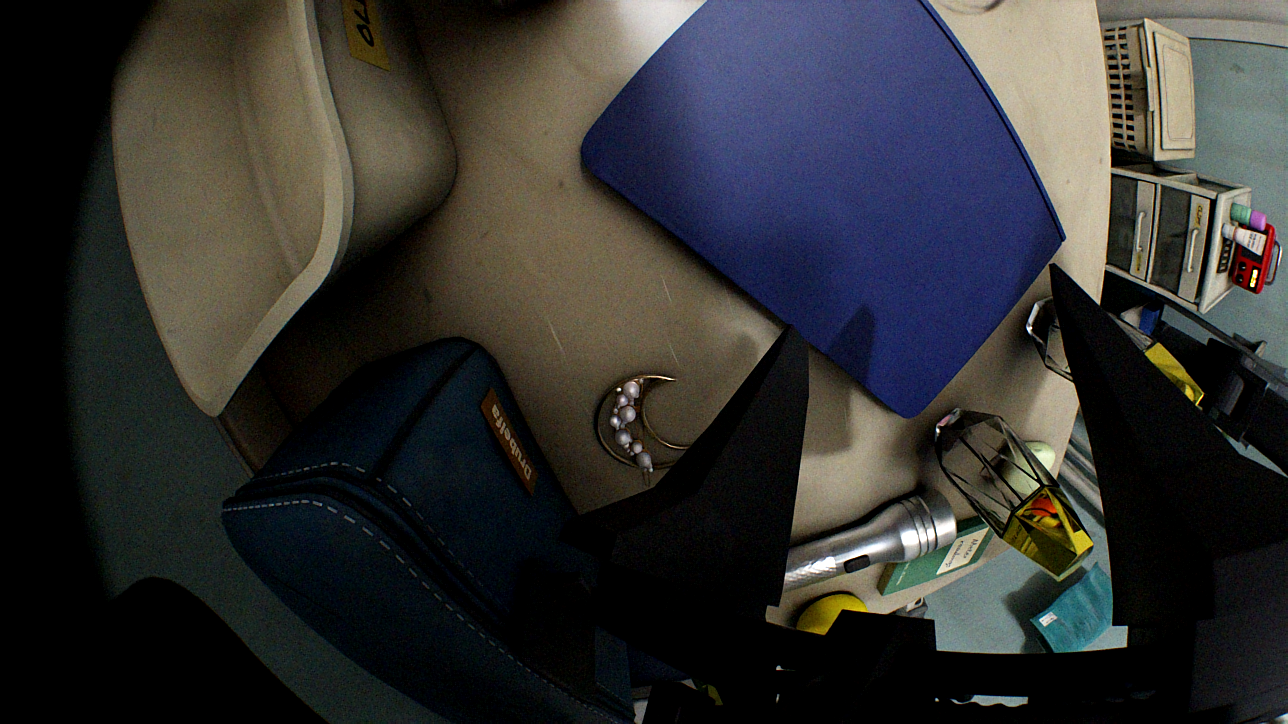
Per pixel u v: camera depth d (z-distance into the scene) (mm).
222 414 75
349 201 52
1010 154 163
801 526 264
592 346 172
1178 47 485
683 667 71
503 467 142
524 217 140
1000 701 576
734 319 185
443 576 81
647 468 203
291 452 70
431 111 97
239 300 67
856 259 168
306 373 126
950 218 171
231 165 54
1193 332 901
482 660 85
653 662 230
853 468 251
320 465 65
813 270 166
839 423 230
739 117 131
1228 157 580
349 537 56
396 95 73
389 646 78
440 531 88
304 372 125
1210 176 647
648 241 159
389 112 70
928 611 826
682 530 82
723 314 183
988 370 246
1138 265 815
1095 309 63
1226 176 612
